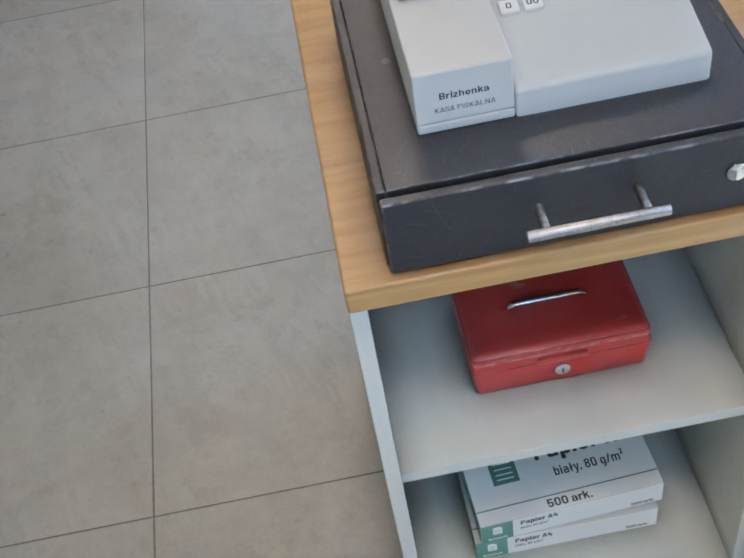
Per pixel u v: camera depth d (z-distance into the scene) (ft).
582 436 4.907
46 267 8.537
